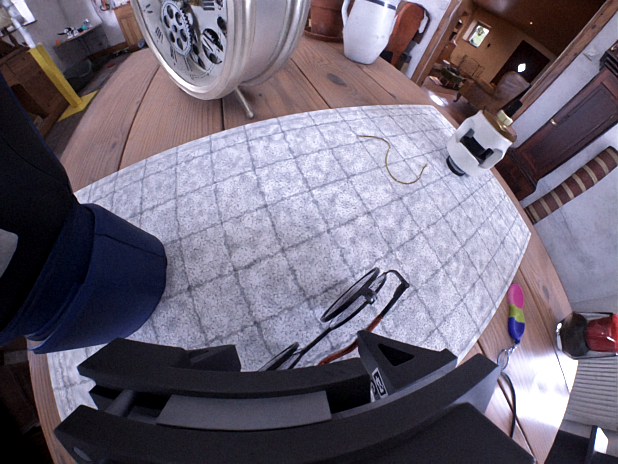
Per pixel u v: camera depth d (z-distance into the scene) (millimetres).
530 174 1074
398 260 146
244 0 68
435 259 156
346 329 110
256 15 86
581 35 430
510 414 85
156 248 76
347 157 186
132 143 121
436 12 1257
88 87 764
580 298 866
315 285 120
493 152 186
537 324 151
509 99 1829
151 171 115
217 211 123
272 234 129
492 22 2908
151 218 99
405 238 159
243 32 87
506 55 3117
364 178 179
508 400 95
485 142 171
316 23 363
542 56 2369
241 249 116
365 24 266
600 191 682
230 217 124
